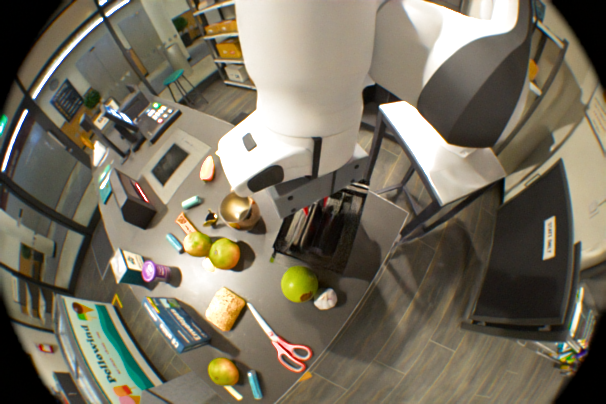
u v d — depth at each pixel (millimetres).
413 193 1456
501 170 481
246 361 377
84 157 1303
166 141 728
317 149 138
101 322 904
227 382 309
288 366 357
